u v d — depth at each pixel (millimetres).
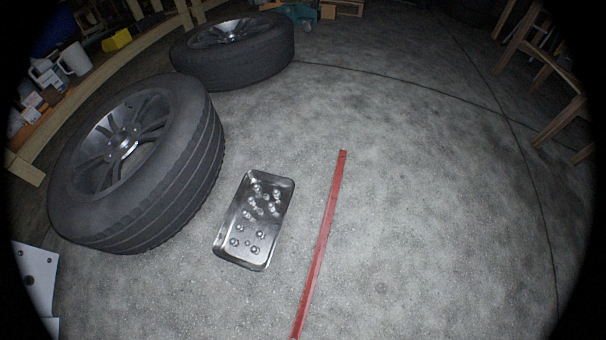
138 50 1023
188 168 403
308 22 1105
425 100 741
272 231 467
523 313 295
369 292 392
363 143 616
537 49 592
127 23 2685
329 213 491
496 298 336
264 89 785
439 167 560
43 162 663
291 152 604
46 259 333
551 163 551
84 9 2369
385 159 581
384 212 493
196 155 422
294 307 383
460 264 401
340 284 406
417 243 443
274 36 679
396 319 353
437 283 385
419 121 670
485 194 499
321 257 434
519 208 460
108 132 472
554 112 779
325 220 481
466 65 978
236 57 650
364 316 364
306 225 484
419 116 685
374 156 588
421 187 526
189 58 632
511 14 2488
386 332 340
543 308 284
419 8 1814
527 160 564
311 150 606
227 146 627
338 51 970
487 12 1481
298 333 346
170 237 443
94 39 2668
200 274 420
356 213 496
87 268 398
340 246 453
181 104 449
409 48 1038
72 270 387
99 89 1021
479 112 715
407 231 462
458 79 863
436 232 453
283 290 404
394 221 478
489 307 328
